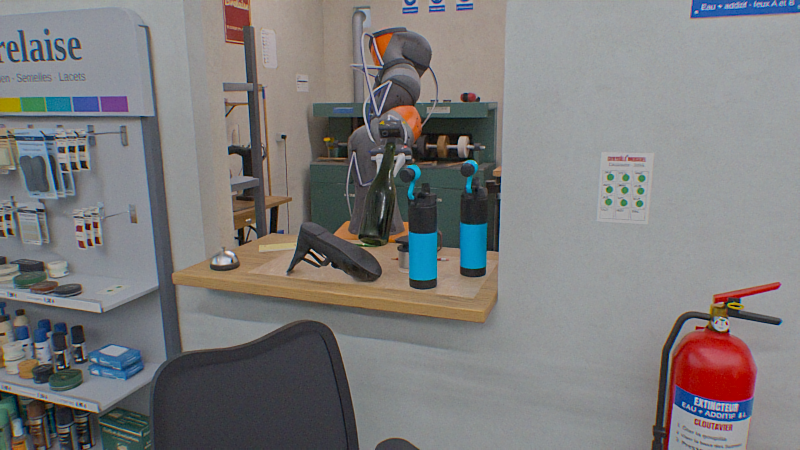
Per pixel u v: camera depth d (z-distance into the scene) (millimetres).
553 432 1472
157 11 1612
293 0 4894
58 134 1637
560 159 1322
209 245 1755
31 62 1731
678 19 1182
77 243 1739
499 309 1451
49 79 1721
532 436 1495
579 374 1416
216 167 1761
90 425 1896
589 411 1427
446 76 5125
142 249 1778
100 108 1677
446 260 1695
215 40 1716
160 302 1779
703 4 1160
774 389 1270
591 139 1290
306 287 1475
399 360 1583
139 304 1832
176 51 1618
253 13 4369
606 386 1399
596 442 1438
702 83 1192
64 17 1651
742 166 1199
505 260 1419
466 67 5047
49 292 1689
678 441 1208
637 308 1334
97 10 1606
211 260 1632
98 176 1776
